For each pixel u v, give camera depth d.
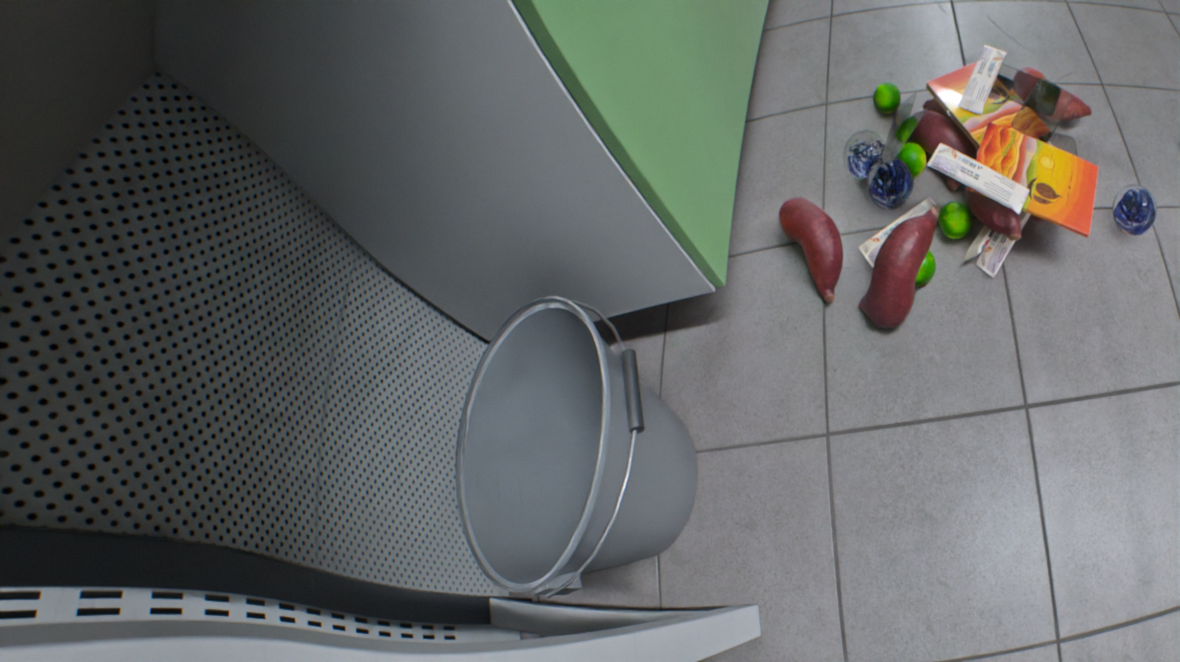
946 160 0.621
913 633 0.579
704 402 0.655
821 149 0.786
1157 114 0.838
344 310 0.192
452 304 0.413
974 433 0.653
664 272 0.526
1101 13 0.933
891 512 0.621
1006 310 0.704
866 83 0.836
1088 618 0.588
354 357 0.220
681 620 0.400
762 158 0.781
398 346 0.322
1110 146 0.805
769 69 0.853
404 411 0.348
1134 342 0.696
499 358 0.406
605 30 0.282
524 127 0.267
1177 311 0.715
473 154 0.254
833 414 0.656
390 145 0.163
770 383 0.665
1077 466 0.644
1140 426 0.661
